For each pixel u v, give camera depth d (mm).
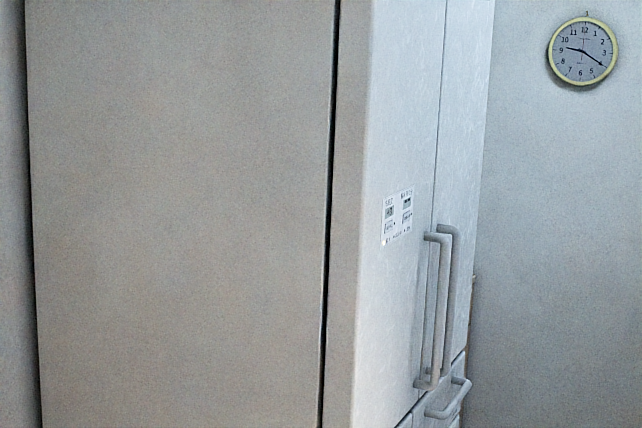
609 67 2800
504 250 3133
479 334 3243
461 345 2045
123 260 1590
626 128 2853
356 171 1336
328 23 1307
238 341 1504
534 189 3038
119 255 1592
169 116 1477
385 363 1542
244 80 1395
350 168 1340
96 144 1565
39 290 1708
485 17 1841
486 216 3139
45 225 1665
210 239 1488
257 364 1495
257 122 1399
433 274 1743
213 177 1460
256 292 1466
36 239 1684
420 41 1476
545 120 2973
